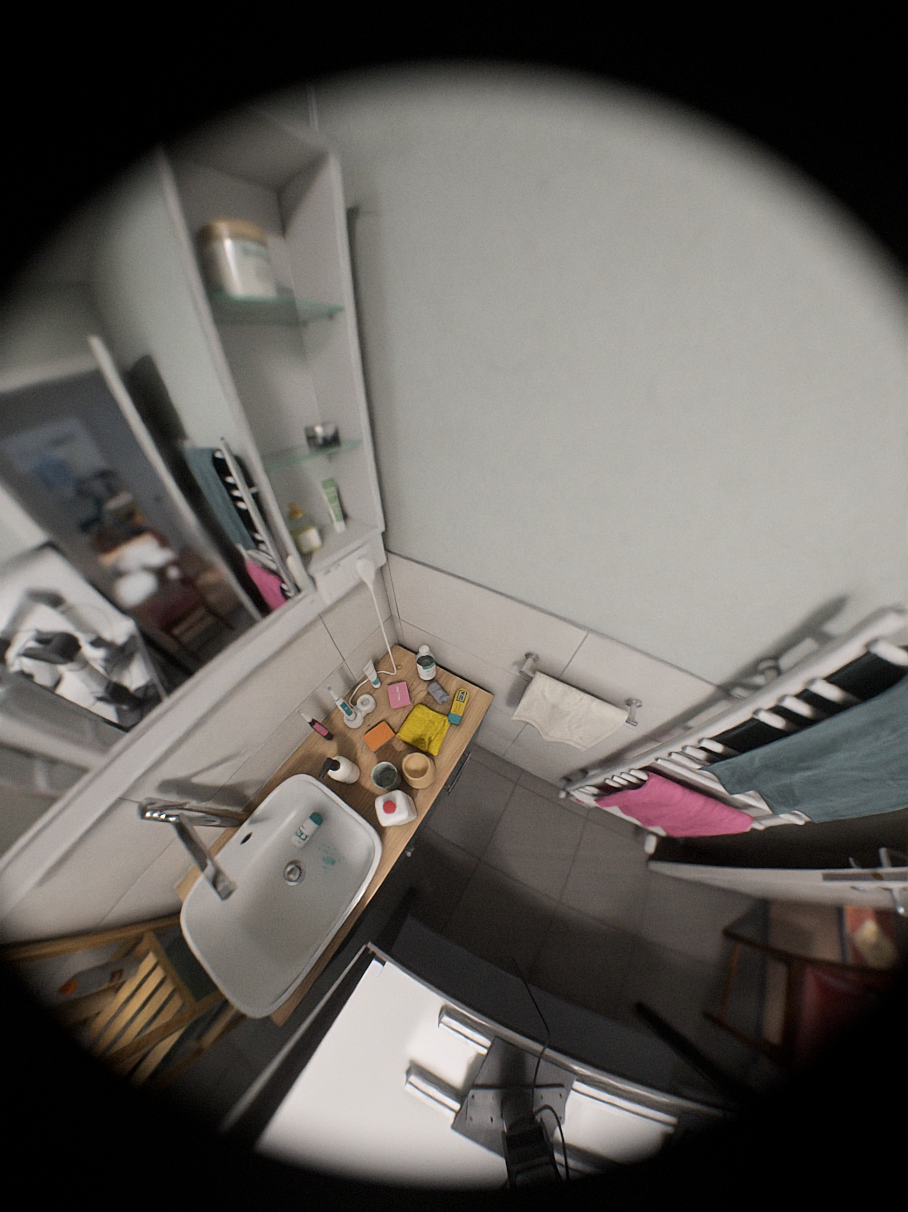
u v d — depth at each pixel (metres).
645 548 0.387
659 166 0.094
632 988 0.660
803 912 0.706
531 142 0.113
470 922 0.895
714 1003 0.551
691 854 1.030
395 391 0.412
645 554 0.393
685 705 0.530
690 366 0.209
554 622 0.592
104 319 0.092
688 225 0.120
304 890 0.486
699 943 0.738
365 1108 0.189
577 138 0.099
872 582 0.205
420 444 0.469
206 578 0.269
